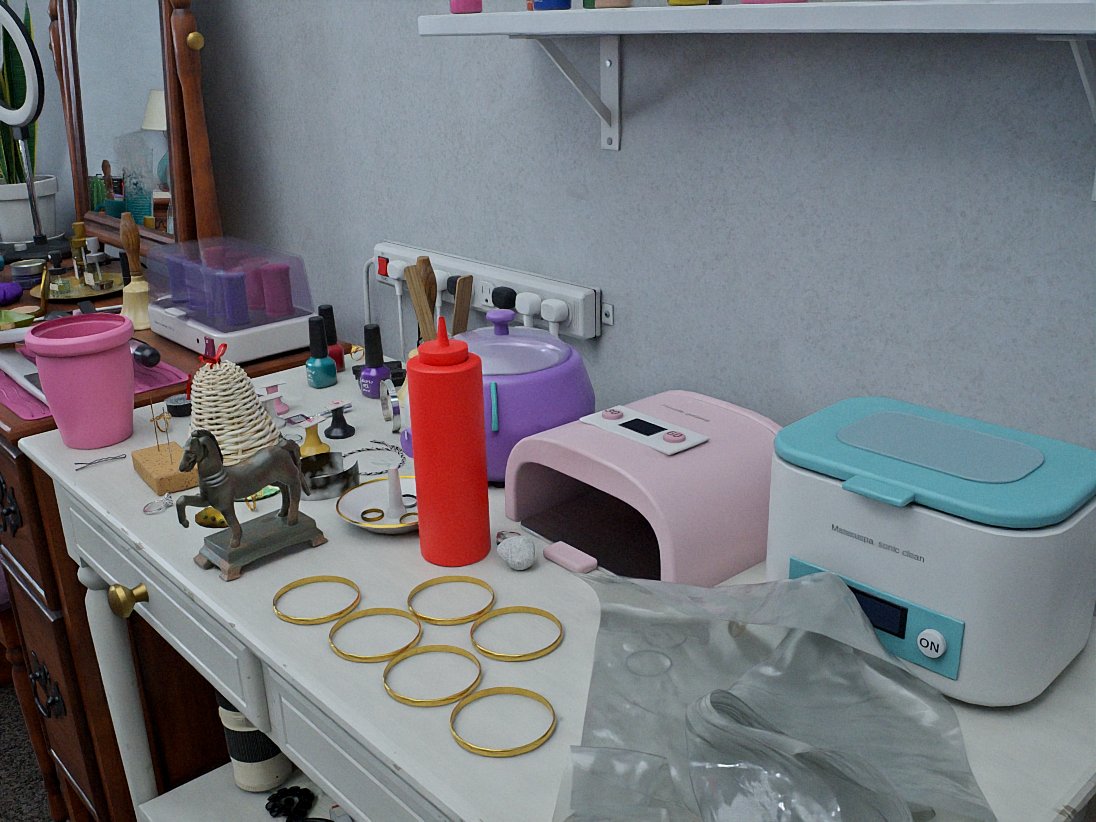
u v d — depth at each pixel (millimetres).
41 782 1720
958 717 621
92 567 1055
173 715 1369
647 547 826
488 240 1231
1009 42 733
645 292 1064
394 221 1367
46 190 2162
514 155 1159
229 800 1239
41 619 1310
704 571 763
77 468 1014
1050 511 576
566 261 1140
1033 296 768
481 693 653
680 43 951
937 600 614
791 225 912
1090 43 693
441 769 592
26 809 1658
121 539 957
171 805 1232
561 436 819
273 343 1318
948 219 803
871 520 633
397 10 1250
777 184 912
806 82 864
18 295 1654
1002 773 573
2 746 1810
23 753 1791
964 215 792
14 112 1894
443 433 773
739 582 779
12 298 1640
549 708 639
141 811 1227
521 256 1194
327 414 1125
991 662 605
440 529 801
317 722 714
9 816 1643
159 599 911
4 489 1268
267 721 811
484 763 596
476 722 631
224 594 781
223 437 1002
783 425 975
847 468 640
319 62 1406
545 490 893
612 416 843
